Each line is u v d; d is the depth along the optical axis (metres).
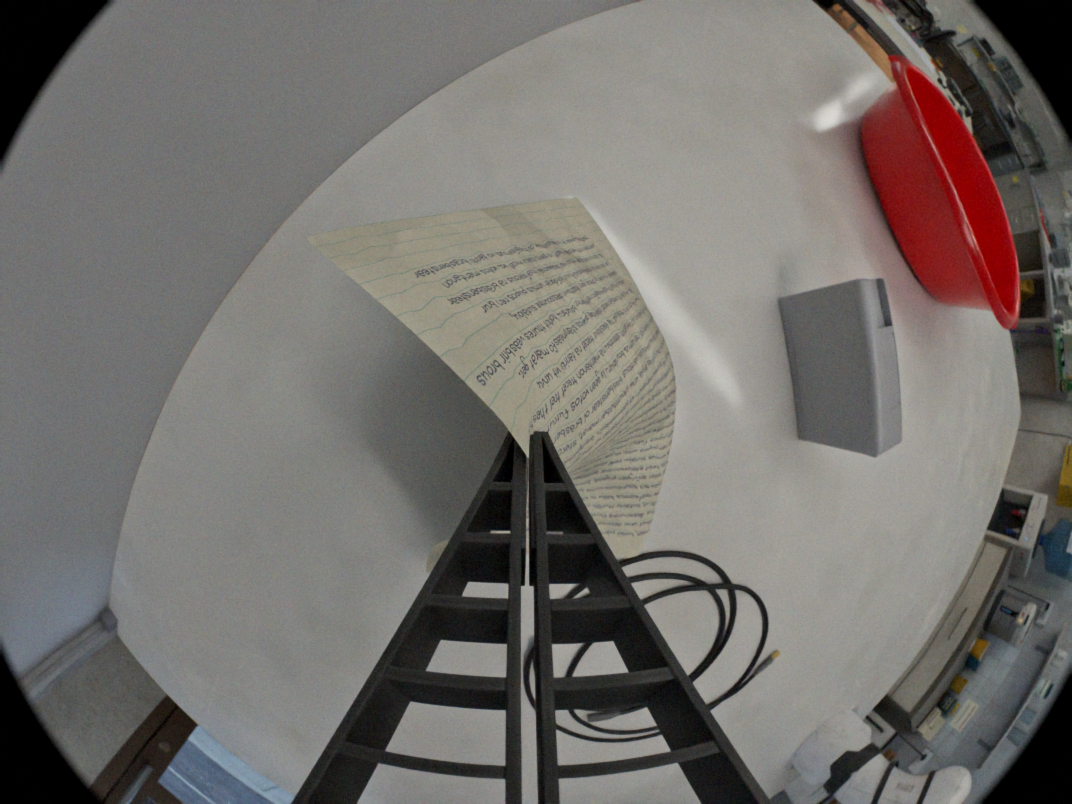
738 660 0.315
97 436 0.155
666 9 0.254
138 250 0.121
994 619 0.486
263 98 0.126
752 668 0.313
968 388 0.343
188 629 0.252
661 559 0.293
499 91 0.251
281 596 0.263
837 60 0.280
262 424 0.253
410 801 0.296
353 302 0.255
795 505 0.304
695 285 0.279
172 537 0.246
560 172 0.262
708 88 0.267
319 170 0.227
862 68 0.286
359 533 0.267
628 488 0.259
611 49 0.255
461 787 0.299
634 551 0.270
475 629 0.068
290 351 0.252
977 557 0.705
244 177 0.167
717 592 0.302
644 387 0.195
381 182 0.249
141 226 0.112
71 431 0.119
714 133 0.271
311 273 0.249
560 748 0.303
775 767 0.364
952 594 0.396
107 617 0.215
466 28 0.188
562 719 0.299
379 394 0.262
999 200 0.185
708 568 0.299
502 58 0.247
